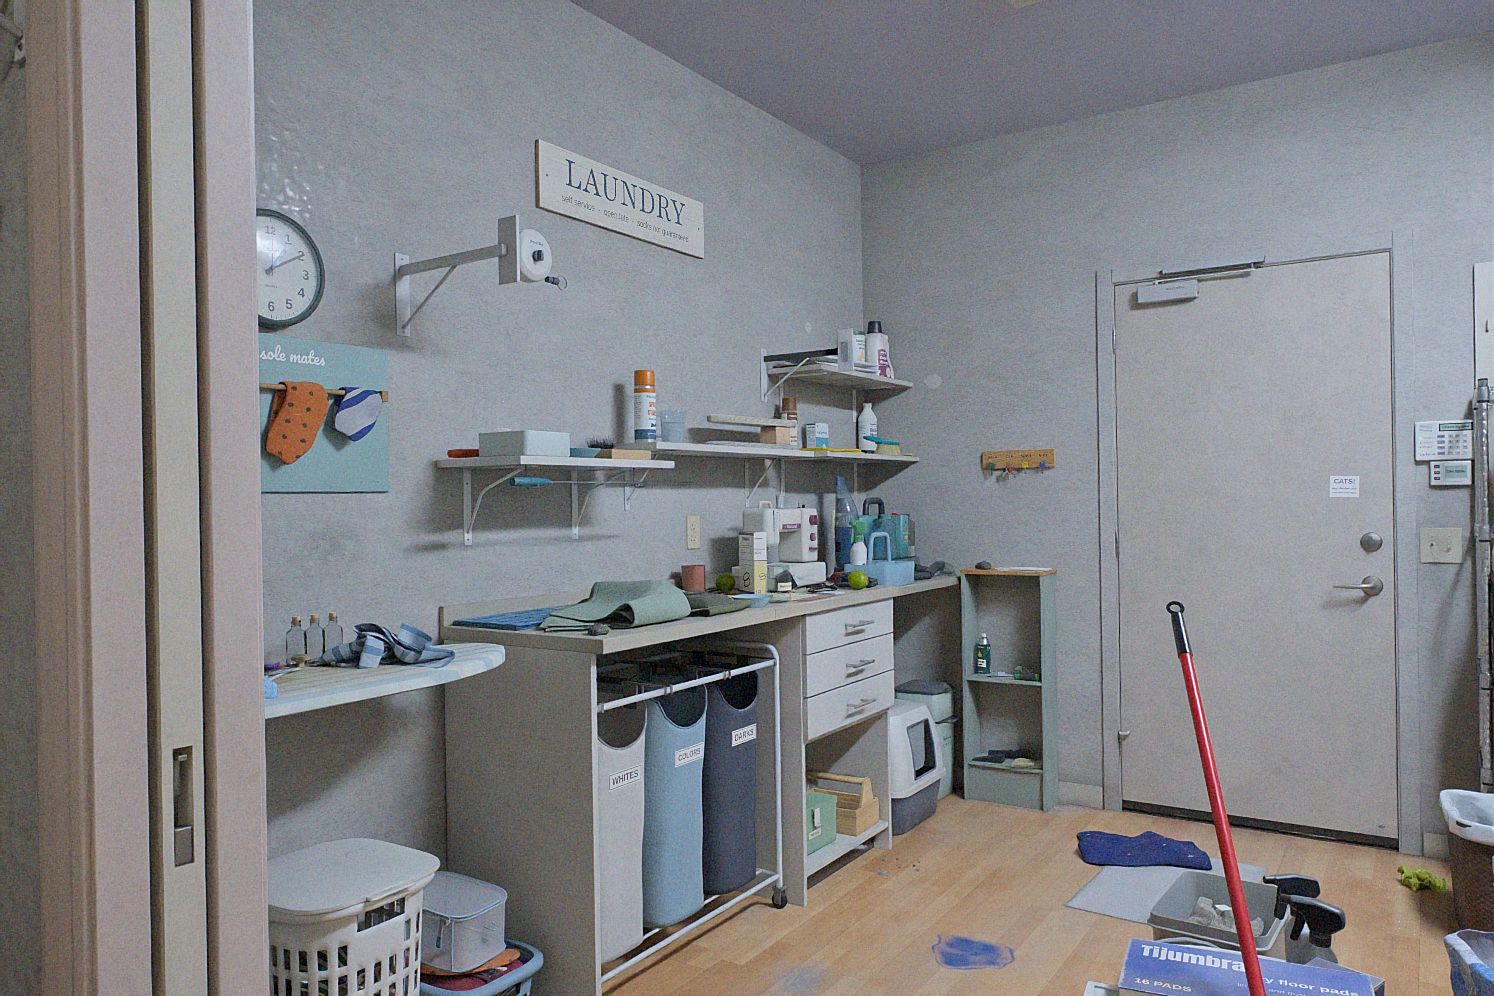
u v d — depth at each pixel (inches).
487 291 107.92
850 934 113.74
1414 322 135.08
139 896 33.54
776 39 129.59
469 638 99.73
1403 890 123.73
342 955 80.03
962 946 110.21
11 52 35.13
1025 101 151.28
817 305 166.19
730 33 127.72
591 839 91.40
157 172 34.29
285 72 89.09
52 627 32.78
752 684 121.63
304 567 90.03
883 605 138.21
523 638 95.69
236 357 36.49
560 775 93.39
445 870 102.44
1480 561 119.32
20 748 35.32
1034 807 158.03
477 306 106.76
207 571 35.82
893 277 176.17
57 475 32.65
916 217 173.72
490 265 108.31
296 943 73.27
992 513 166.95
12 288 35.28
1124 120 154.96
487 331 107.86
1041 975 103.32
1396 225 136.06
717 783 114.47
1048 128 161.28
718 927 116.16
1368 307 137.97
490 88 108.61
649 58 130.94
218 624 35.83
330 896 73.68
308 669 81.35
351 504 94.02
